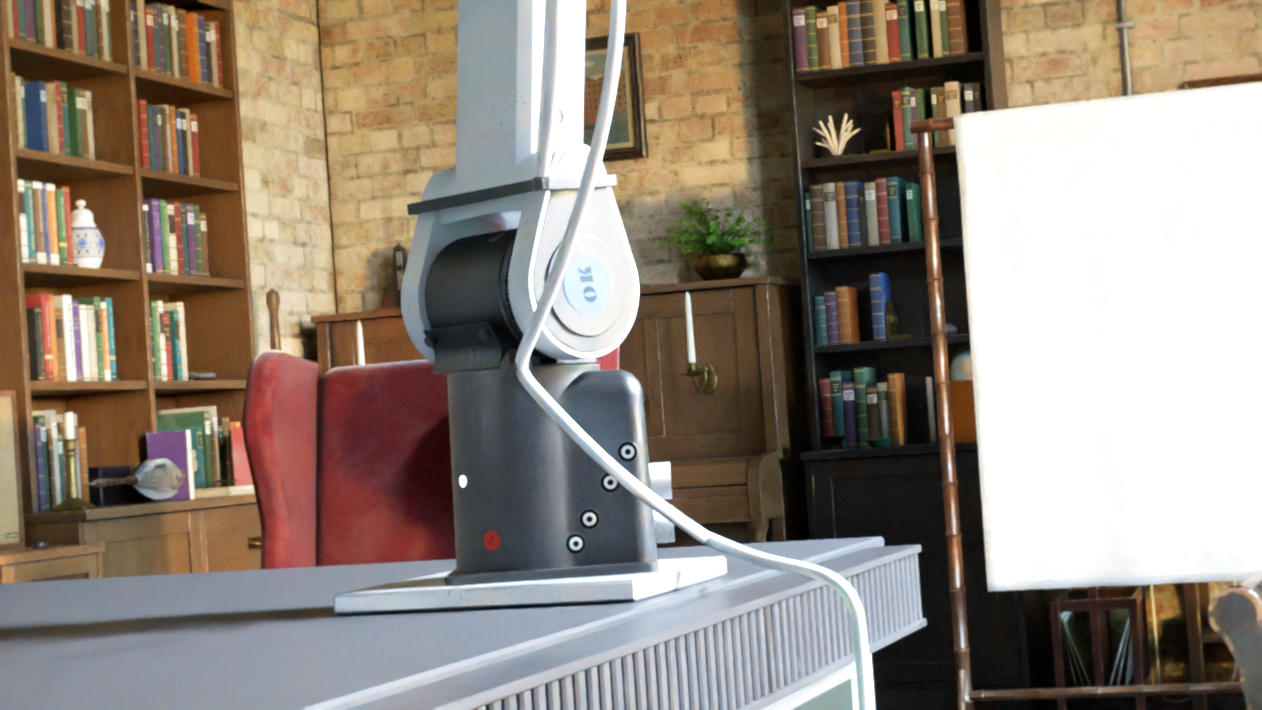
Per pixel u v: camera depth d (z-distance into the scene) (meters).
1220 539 5.313
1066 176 5.429
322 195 7.987
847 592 0.998
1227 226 5.314
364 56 7.996
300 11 7.932
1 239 5.727
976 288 5.488
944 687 7.003
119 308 6.294
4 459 5.625
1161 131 5.364
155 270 6.404
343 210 8.012
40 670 0.840
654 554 1.031
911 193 7.172
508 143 1.041
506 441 1.025
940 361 5.513
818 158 7.494
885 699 7.034
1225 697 7.056
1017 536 5.455
